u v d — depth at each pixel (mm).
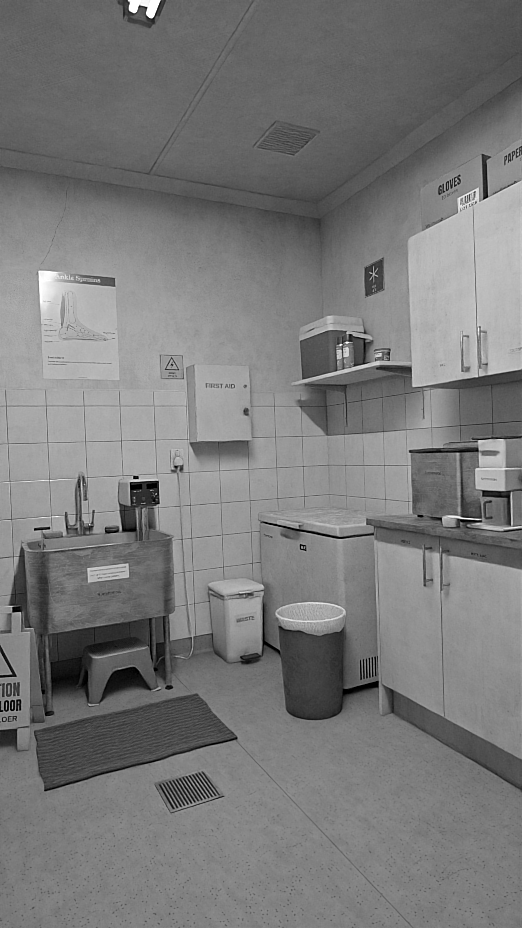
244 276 3706
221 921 1504
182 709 2766
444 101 2756
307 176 3476
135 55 2357
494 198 2246
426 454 2482
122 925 1502
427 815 1908
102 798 2073
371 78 2563
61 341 3213
